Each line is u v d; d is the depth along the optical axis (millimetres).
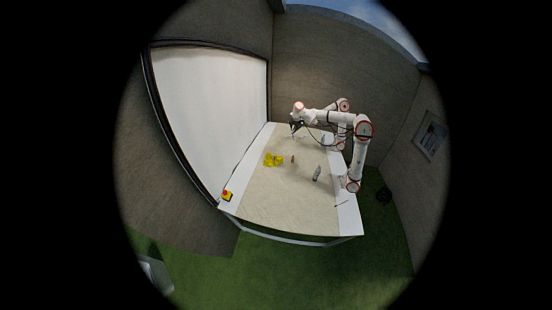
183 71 257
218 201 672
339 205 730
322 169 1015
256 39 788
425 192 692
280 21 965
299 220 652
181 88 281
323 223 632
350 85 1417
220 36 376
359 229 567
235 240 1086
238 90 771
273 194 793
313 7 711
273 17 923
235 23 421
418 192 861
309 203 748
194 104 391
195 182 459
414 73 640
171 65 186
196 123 435
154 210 213
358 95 1474
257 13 574
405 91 973
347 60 1163
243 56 668
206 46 300
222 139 713
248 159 1063
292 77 1593
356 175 613
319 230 597
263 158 1085
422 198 736
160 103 190
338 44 1039
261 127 1544
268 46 1147
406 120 1261
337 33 919
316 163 1075
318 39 1076
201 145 499
